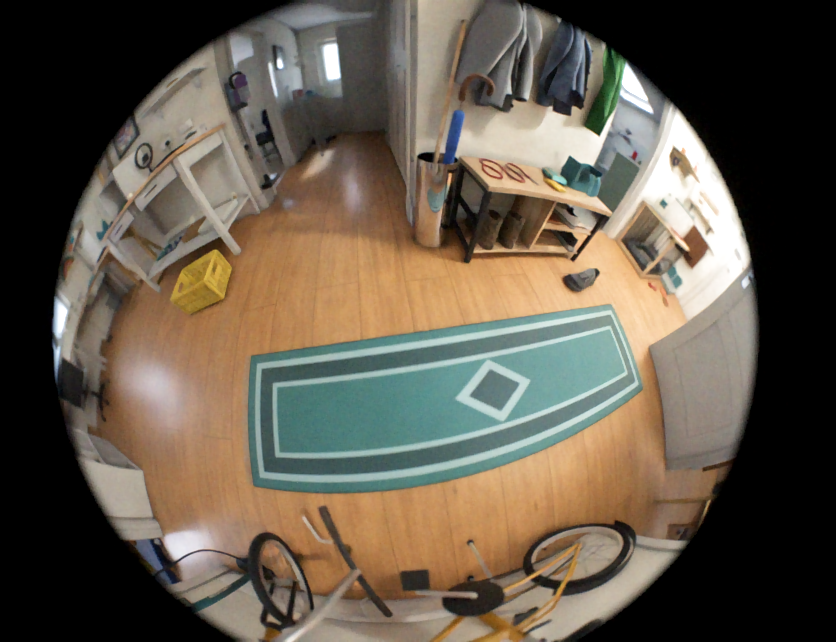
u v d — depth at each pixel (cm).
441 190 76.3
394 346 84.2
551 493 56.7
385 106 146.3
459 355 82.4
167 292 105.0
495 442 67.7
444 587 40.7
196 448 60.9
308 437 68.6
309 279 100.4
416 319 90.0
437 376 79.0
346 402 74.8
